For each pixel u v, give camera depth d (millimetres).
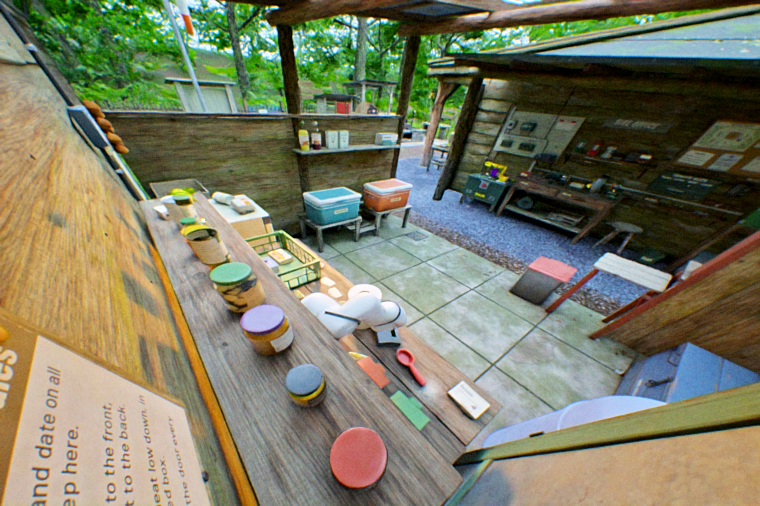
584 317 2274
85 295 272
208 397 471
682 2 1257
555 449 480
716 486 229
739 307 1384
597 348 1991
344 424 385
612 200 2956
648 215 3140
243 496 357
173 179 1996
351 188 3119
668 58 1793
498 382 1695
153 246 890
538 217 3718
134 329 350
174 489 158
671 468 277
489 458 694
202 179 2112
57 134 534
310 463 343
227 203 1593
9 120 352
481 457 746
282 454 349
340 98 9808
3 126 323
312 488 322
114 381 164
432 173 6114
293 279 1310
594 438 412
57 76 1163
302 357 475
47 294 220
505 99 3693
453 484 334
